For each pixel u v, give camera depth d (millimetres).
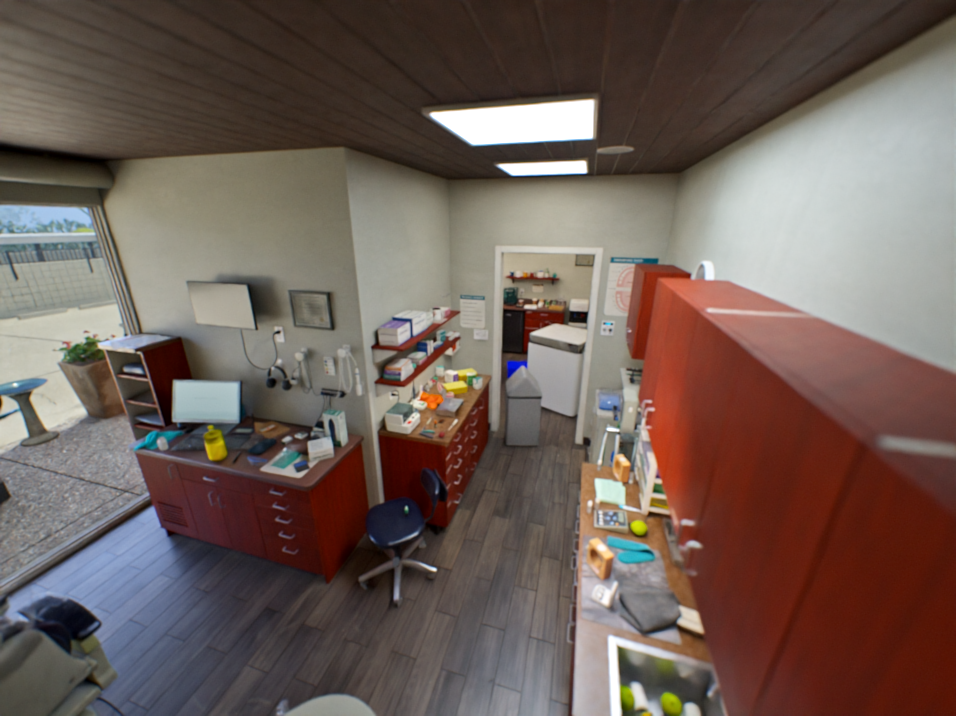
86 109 1449
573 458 3988
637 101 1332
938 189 785
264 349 2801
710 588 911
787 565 617
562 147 2133
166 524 2883
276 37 883
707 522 970
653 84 1170
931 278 781
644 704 1298
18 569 2689
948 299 740
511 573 2672
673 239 3189
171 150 2261
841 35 864
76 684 1474
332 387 2736
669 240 3343
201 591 2534
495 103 1331
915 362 753
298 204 2337
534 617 2374
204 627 2308
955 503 373
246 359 2886
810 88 1200
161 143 2063
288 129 1751
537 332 4969
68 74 1107
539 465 3873
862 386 640
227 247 2595
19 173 2244
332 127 1707
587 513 1998
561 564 2744
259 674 2069
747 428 803
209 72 1089
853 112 1073
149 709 1918
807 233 1240
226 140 1983
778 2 737
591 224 3495
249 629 2298
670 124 1636
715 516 923
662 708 1323
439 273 3733
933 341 762
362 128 1723
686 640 1389
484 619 2361
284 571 2681
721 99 1308
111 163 2643
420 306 3369
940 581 370
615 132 1781
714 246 2139
